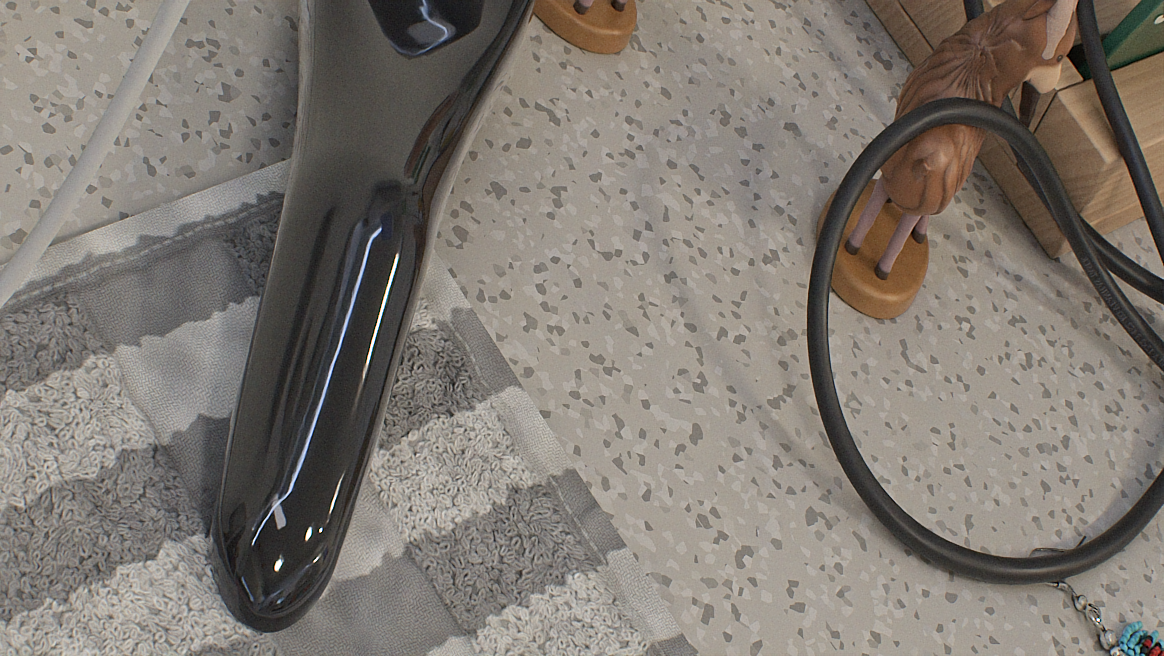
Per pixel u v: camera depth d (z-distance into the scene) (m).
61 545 0.434
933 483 0.543
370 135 0.478
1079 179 0.595
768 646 0.496
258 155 0.516
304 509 0.440
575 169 0.554
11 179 0.484
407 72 0.499
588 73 0.575
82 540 0.437
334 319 0.455
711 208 0.566
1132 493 0.570
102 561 0.436
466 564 0.470
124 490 0.447
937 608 0.522
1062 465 0.565
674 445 0.517
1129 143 0.588
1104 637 0.534
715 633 0.492
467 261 0.523
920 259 0.576
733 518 0.512
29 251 0.379
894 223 0.580
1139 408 0.589
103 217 0.488
